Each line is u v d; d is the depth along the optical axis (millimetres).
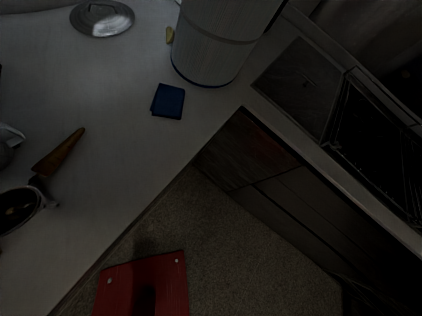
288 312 1046
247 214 1292
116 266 884
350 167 615
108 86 465
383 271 725
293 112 639
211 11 368
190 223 1140
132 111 457
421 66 759
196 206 1210
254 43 477
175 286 923
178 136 469
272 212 1014
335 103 768
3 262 265
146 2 687
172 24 668
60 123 377
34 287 261
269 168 751
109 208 335
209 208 1231
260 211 1107
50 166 312
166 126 471
